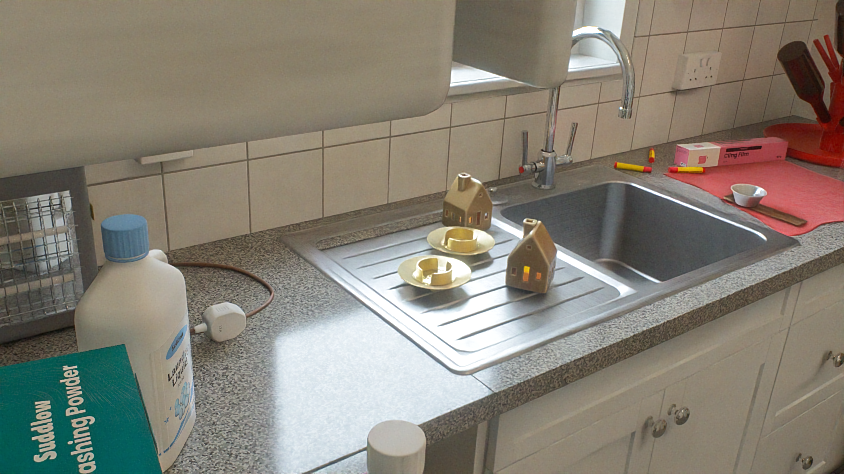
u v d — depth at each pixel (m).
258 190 1.421
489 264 1.388
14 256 1.016
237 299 1.218
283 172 1.439
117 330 0.775
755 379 1.625
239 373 1.038
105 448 0.540
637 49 1.914
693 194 1.762
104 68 0.096
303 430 0.939
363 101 0.120
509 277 1.300
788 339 1.634
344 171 1.520
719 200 1.736
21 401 0.581
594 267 1.385
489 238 1.440
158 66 0.099
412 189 1.640
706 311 1.295
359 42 0.116
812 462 1.896
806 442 1.939
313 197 1.498
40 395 0.589
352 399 1.000
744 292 1.353
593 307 1.252
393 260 1.382
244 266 1.321
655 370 1.361
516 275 1.294
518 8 0.146
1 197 0.982
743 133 2.250
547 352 1.126
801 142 2.179
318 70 0.113
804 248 1.518
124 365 0.630
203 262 1.327
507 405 1.055
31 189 1.000
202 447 0.901
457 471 1.201
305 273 1.310
